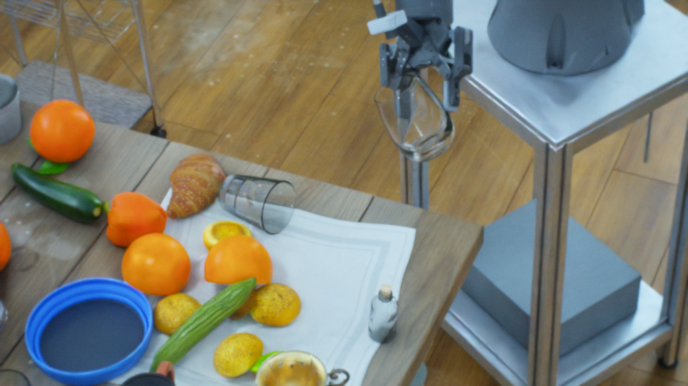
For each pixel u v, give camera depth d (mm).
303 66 3955
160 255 2271
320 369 2101
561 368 3024
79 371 2224
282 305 2254
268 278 2269
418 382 2536
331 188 2471
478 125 3761
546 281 2724
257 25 4084
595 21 2579
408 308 2282
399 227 2399
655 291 3353
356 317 2274
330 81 3907
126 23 4118
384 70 2079
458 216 3545
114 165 2535
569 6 2554
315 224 2413
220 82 3926
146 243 2283
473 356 3110
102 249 2401
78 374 2181
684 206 2901
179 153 2548
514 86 2601
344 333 2253
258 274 2250
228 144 3759
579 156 3665
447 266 2338
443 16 2026
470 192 3598
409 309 2280
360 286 2317
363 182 3640
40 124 2476
